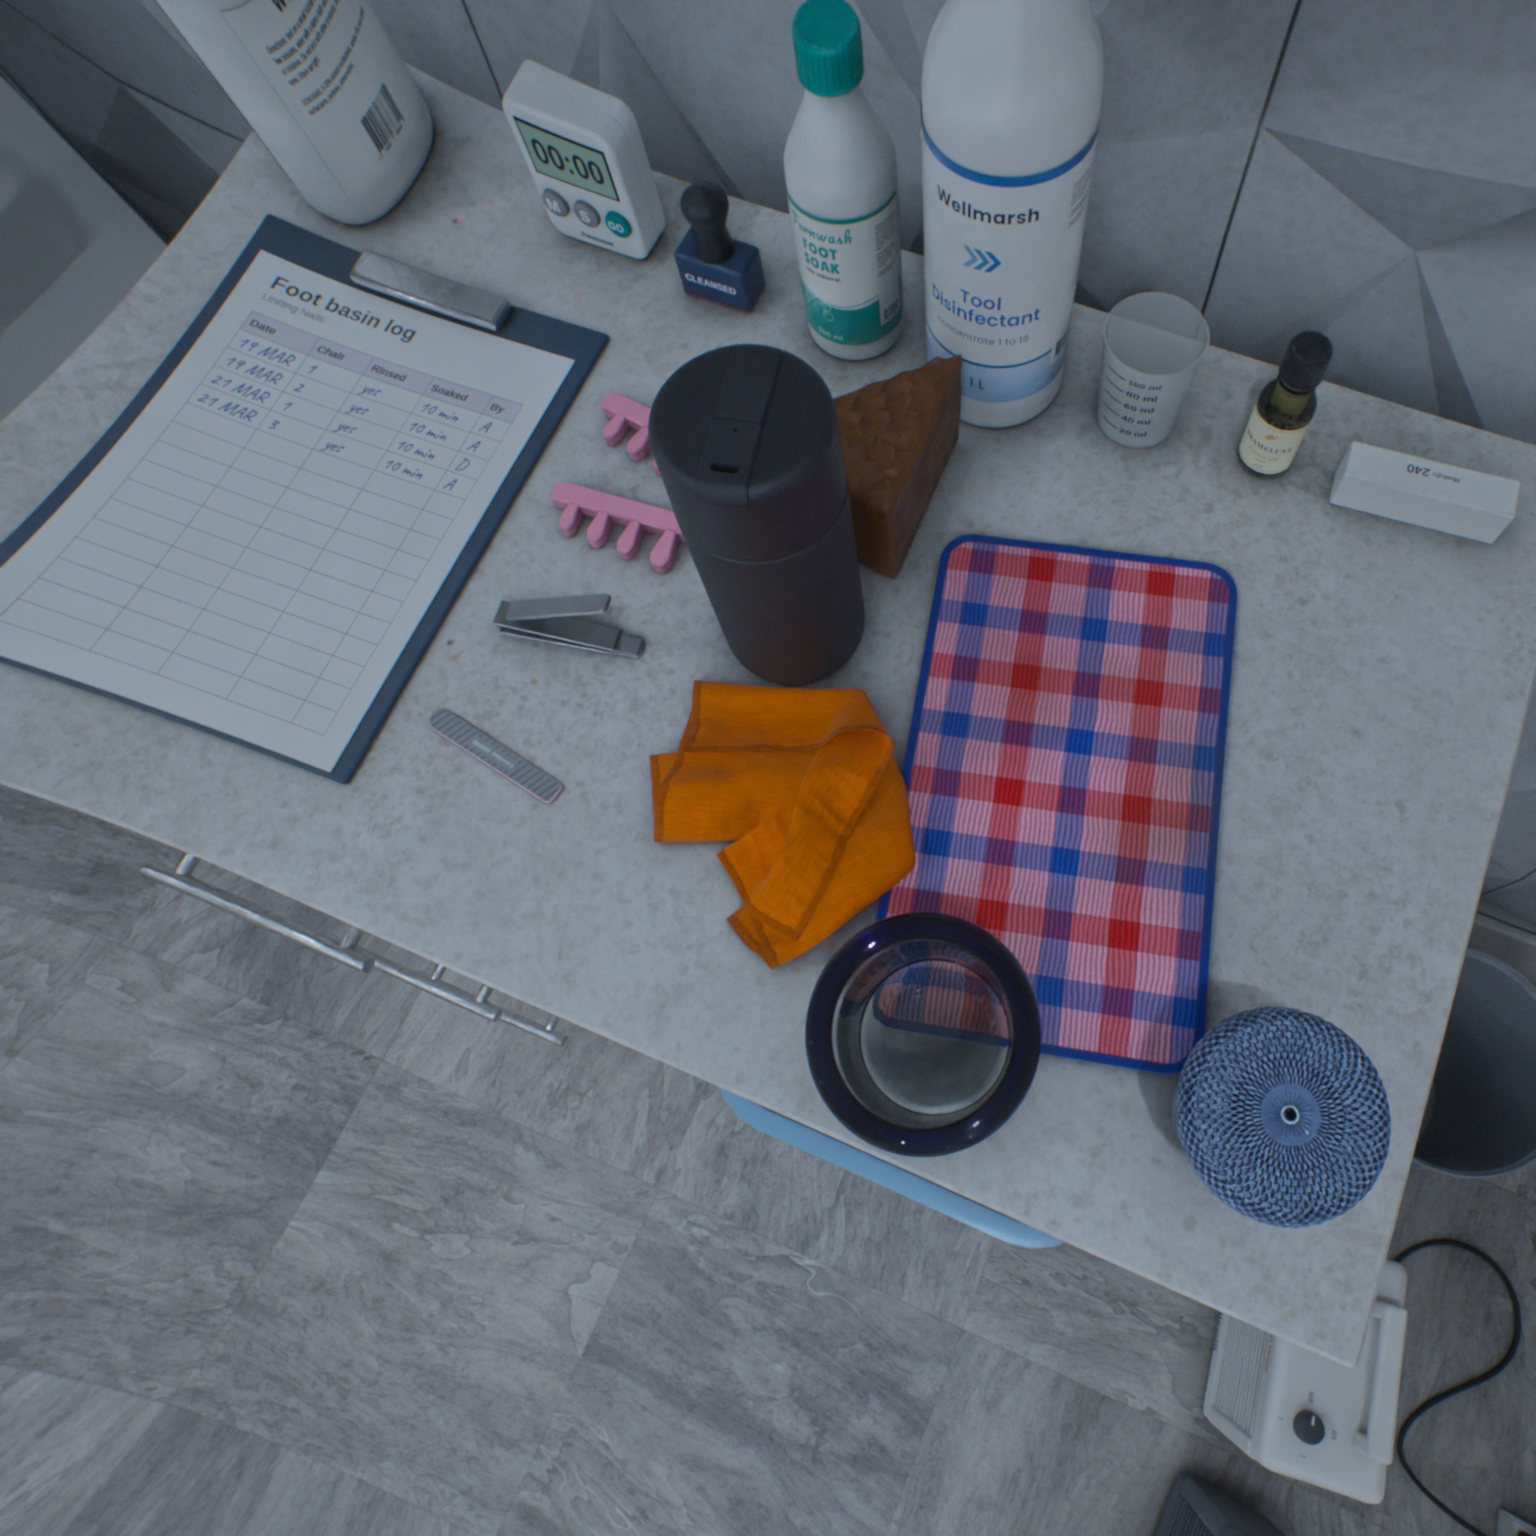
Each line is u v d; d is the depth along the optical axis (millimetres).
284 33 590
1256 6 514
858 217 528
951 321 538
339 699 551
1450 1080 1271
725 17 628
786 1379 1219
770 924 501
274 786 541
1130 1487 1178
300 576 575
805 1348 1229
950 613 563
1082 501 588
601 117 579
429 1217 1282
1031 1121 482
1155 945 503
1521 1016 1114
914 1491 1181
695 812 515
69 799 541
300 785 541
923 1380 1216
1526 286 579
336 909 520
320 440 604
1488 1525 1166
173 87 926
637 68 689
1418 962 502
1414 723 542
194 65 901
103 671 558
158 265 645
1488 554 573
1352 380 673
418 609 568
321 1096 1331
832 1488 1183
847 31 471
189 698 553
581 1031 1351
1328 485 589
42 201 833
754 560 438
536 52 710
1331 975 501
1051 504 588
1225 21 520
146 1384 1236
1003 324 527
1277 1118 392
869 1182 1286
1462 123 512
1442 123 515
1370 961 503
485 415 608
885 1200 1279
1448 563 572
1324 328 651
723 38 638
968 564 572
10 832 1451
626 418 602
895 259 569
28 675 563
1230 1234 465
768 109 658
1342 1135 391
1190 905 509
